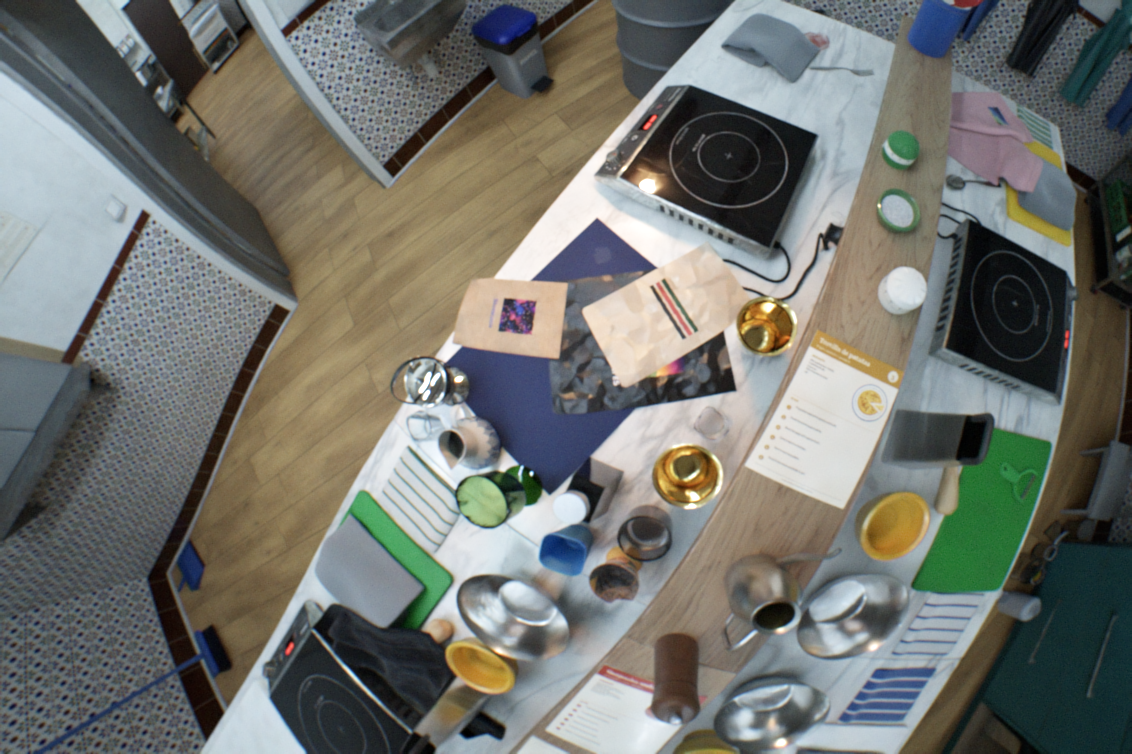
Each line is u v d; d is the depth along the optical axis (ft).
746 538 1.097
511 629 0.835
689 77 3.237
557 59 7.817
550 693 0.570
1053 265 2.027
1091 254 5.322
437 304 4.707
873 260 1.851
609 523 1.399
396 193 5.734
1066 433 3.420
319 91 3.937
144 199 1.303
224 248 2.846
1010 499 1.267
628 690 0.534
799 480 1.243
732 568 0.978
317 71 3.820
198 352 2.041
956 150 2.880
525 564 1.183
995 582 0.898
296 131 6.502
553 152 6.380
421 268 4.999
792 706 0.546
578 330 2.001
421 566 0.988
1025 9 4.893
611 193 2.551
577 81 7.419
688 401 1.816
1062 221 2.335
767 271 2.268
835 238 2.173
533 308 2.054
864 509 1.330
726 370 1.917
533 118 6.821
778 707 0.561
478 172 6.079
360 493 1.169
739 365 1.938
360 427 3.410
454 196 5.778
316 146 6.261
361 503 1.128
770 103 3.091
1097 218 5.535
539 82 7.062
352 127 4.728
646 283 2.183
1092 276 5.039
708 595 0.927
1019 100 6.072
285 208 5.293
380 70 4.866
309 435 3.037
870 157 2.244
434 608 0.825
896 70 2.763
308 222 5.196
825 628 0.951
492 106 6.985
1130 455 2.244
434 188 5.844
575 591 1.121
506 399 1.735
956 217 2.508
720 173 2.414
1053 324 1.776
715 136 2.587
